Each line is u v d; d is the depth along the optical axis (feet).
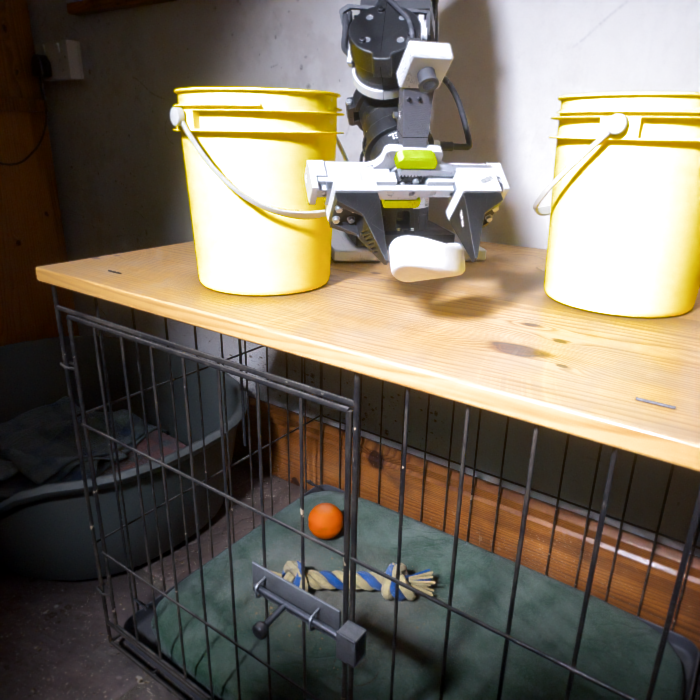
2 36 4.886
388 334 1.696
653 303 1.859
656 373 1.455
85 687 2.954
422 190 1.752
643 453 1.187
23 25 4.995
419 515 4.009
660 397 1.320
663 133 1.673
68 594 3.543
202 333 4.944
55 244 5.584
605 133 1.707
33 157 5.256
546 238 3.075
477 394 1.372
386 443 4.093
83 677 3.007
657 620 3.220
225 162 1.878
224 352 4.844
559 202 1.957
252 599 3.213
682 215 1.756
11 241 5.259
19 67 5.039
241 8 3.809
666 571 3.119
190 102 1.872
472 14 2.987
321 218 2.060
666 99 1.644
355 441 1.690
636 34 2.606
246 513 4.321
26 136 5.172
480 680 2.767
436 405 3.763
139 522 3.513
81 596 3.530
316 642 2.956
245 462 4.984
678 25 2.510
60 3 4.855
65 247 5.669
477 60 3.034
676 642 3.128
